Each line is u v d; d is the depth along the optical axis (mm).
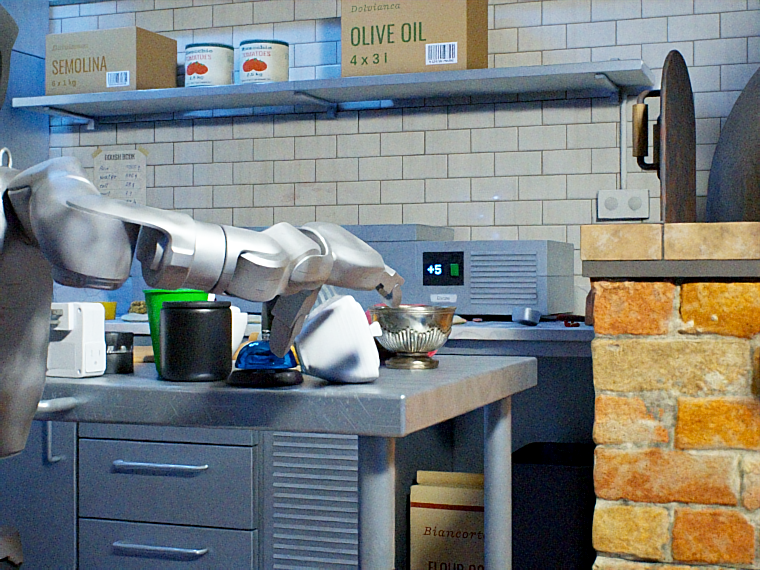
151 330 1455
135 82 3799
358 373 1321
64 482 3297
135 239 977
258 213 3992
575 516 2905
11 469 3357
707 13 3503
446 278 3320
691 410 1769
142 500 3219
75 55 3885
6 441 1180
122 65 3819
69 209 950
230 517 3130
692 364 1773
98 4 4205
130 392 1321
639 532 1792
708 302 1762
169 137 4108
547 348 2887
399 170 3824
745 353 1749
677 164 1971
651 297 1791
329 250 1095
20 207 1114
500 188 3711
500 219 3710
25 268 1159
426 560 3199
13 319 1144
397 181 3826
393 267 3376
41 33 4204
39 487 3325
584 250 1810
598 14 3609
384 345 1563
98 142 4203
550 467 2924
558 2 3651
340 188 3892
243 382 1306
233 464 3127
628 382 1804
